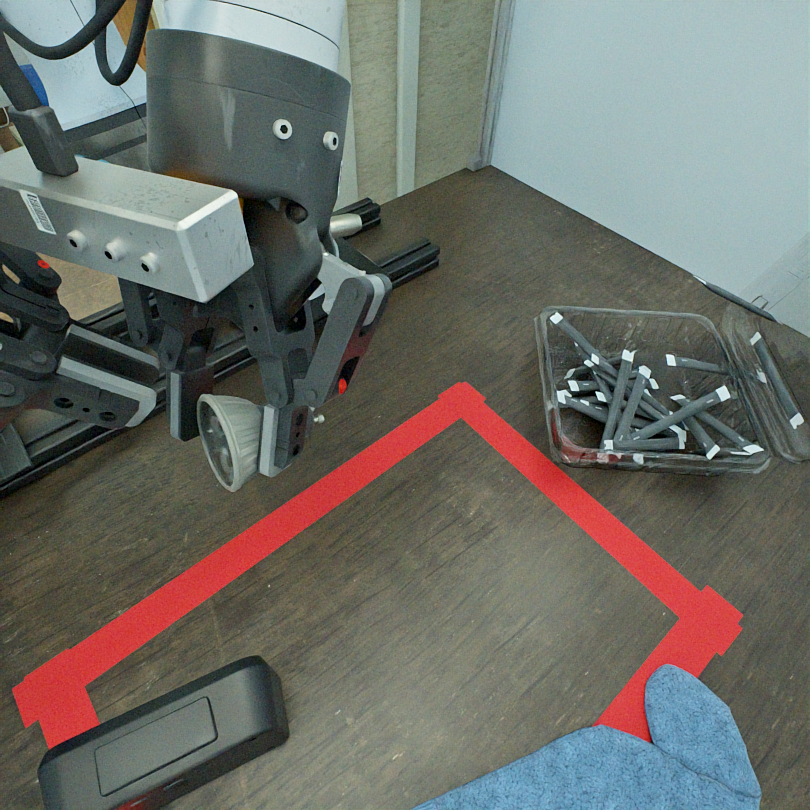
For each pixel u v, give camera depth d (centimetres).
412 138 114.7
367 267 61.8
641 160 65.5
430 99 113.9
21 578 41.9
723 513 46.6
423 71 108.2
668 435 51.2
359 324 20.3
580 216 75.8
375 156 113.9
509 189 80.2
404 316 61.9
